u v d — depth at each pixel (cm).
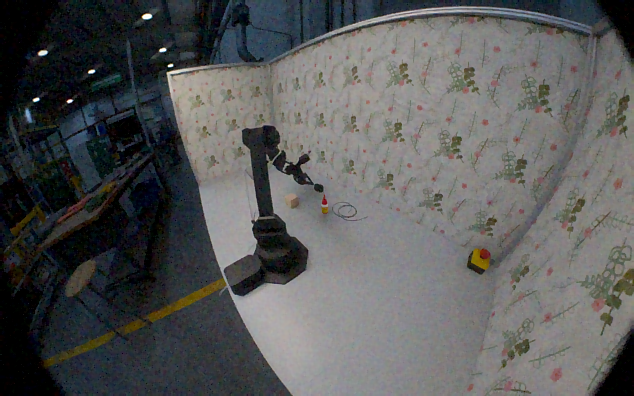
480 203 44.2
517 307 19.8
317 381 23.3
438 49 34.3
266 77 107.3
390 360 26.4
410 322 34.0
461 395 14.6
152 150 201.2
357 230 66.2
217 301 100.5
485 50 24.6
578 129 12.2
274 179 106.8
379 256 54.6
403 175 65.3
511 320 19.2
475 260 42.3
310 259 54.4
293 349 29.8
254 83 103.5
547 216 22.6
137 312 70.2
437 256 51.8
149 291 90.6
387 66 49.5
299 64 81.0
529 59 16.6
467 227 50.4
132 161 149.5
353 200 84.6
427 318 34.0
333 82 70.8
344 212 76.4
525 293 19.8
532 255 23.8
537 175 26.4
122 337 44.7
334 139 87.2
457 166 46.9
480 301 33.8
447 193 53.1
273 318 36.5
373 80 56.4
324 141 93.8
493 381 11.2
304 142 109.0
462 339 26.4
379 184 76.9
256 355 71.7
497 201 39.1
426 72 41.1
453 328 29.7
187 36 610.6
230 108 100.3
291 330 34.1
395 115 57.0
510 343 14.8
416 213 67.0
